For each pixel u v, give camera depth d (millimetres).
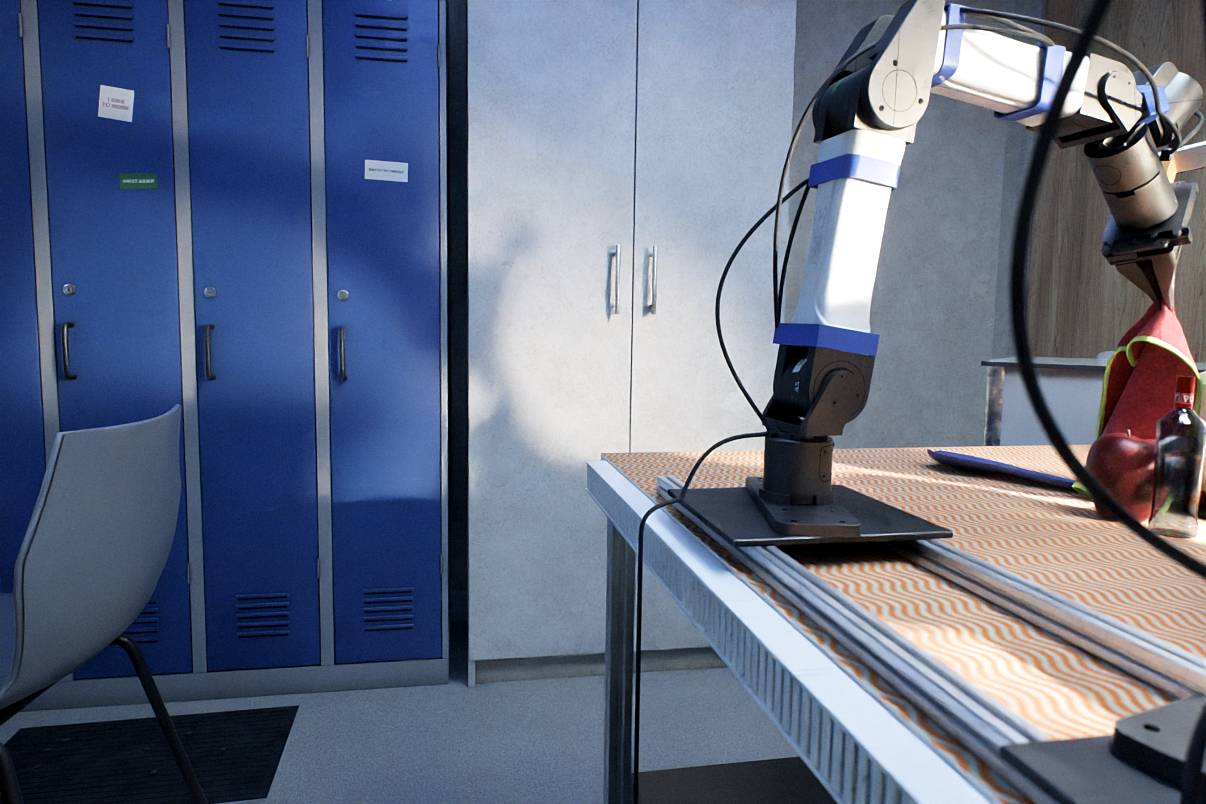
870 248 711
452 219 2367
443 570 2013
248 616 1935
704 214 1991
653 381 2011
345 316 1909
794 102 2519
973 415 2744
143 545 1129
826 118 731
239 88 1817
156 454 1126
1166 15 2054
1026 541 736
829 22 2513
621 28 1909
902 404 2691
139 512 1101
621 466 1090
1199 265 1963
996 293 2708
